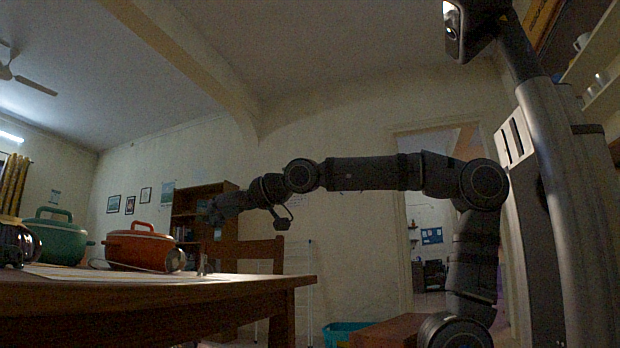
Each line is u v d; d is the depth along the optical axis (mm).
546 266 356
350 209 2660
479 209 392
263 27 2311
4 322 164
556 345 312
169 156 3787
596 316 195
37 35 1938
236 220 3016
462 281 369
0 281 140
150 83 2929
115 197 4033
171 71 2777
